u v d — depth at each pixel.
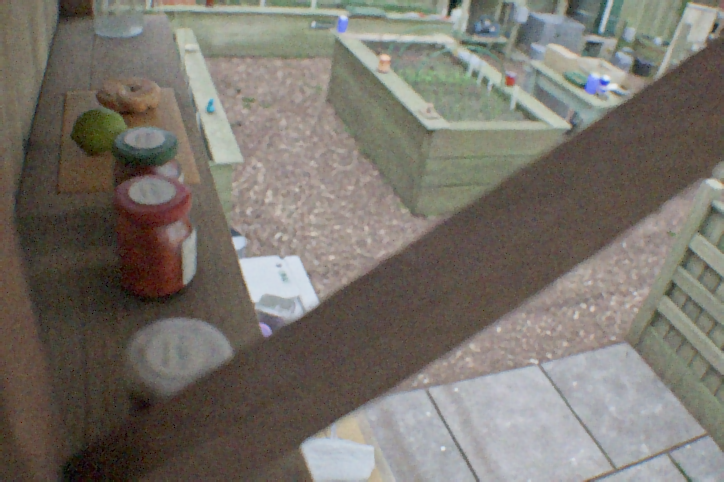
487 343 2.921
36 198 0.640
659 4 8.099
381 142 4.164
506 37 7.073
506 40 6.939
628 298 3.384
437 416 2.491
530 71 4.319
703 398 2.625
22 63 0.706
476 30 6.812
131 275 0.520
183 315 0.530
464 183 3.780
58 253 0.570
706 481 2.337
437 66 4.639
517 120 3.918
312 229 3.521
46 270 0.547
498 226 0.270
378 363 0.273
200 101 3.624
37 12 0.846
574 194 0.262
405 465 2.265
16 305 0.219
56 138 0.757
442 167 3.645
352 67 4.552
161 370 0.350
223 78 5.230
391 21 6.088
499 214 0.274
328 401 0.277
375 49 4.754
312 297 1.724
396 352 0.273
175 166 0.602
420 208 3.773
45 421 0.252
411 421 2.450
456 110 3.920
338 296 0.287
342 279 3.165
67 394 0.436
